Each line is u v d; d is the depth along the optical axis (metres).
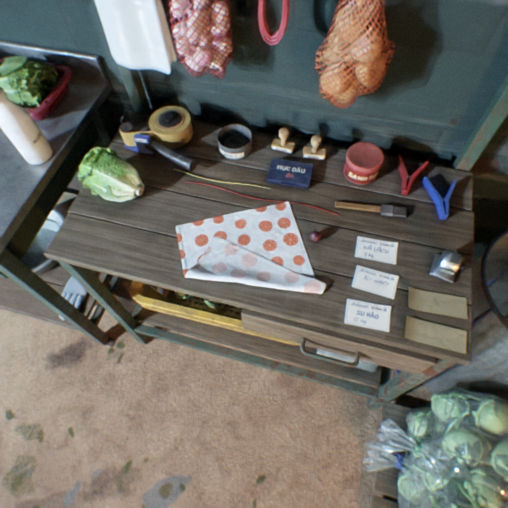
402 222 0.917
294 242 0.897
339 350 0.875
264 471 1.320
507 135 0.943
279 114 1.080
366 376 1.269
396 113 0.975
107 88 1.142
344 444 1.352
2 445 1.386
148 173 1.015
